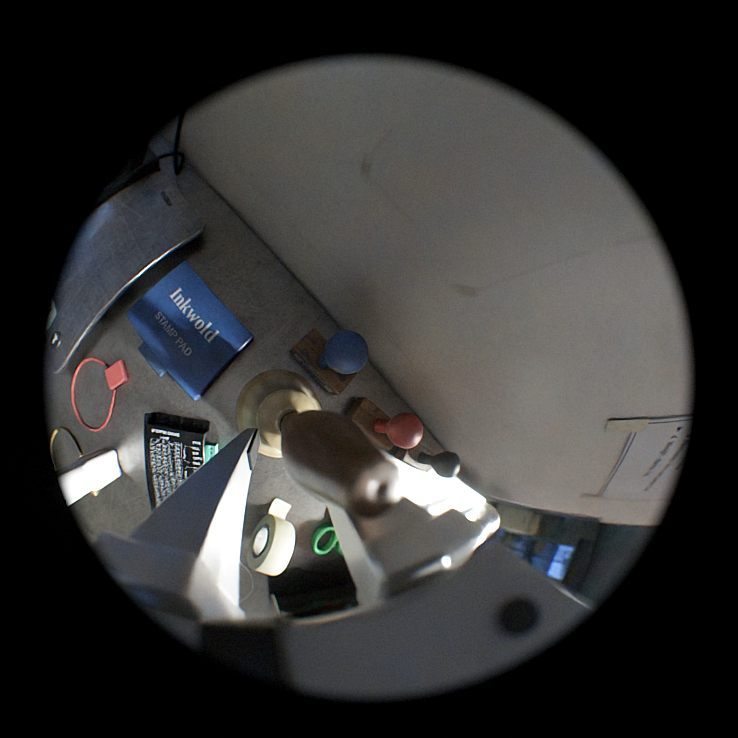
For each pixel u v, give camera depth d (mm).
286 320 174
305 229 129
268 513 144
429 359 169
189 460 100
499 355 119
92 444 51
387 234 102
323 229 122
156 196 67
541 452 155
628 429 61
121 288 67
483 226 68
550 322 78
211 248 129
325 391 191
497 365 126
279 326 170
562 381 94
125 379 81
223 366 129
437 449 281
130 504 65
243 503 59
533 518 1713
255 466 146
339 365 126
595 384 75
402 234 97
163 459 87
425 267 107
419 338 158
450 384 177
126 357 84
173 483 88
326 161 73
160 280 93
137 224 63
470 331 122
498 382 137
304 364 167
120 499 59
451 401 195
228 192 122
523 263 68
